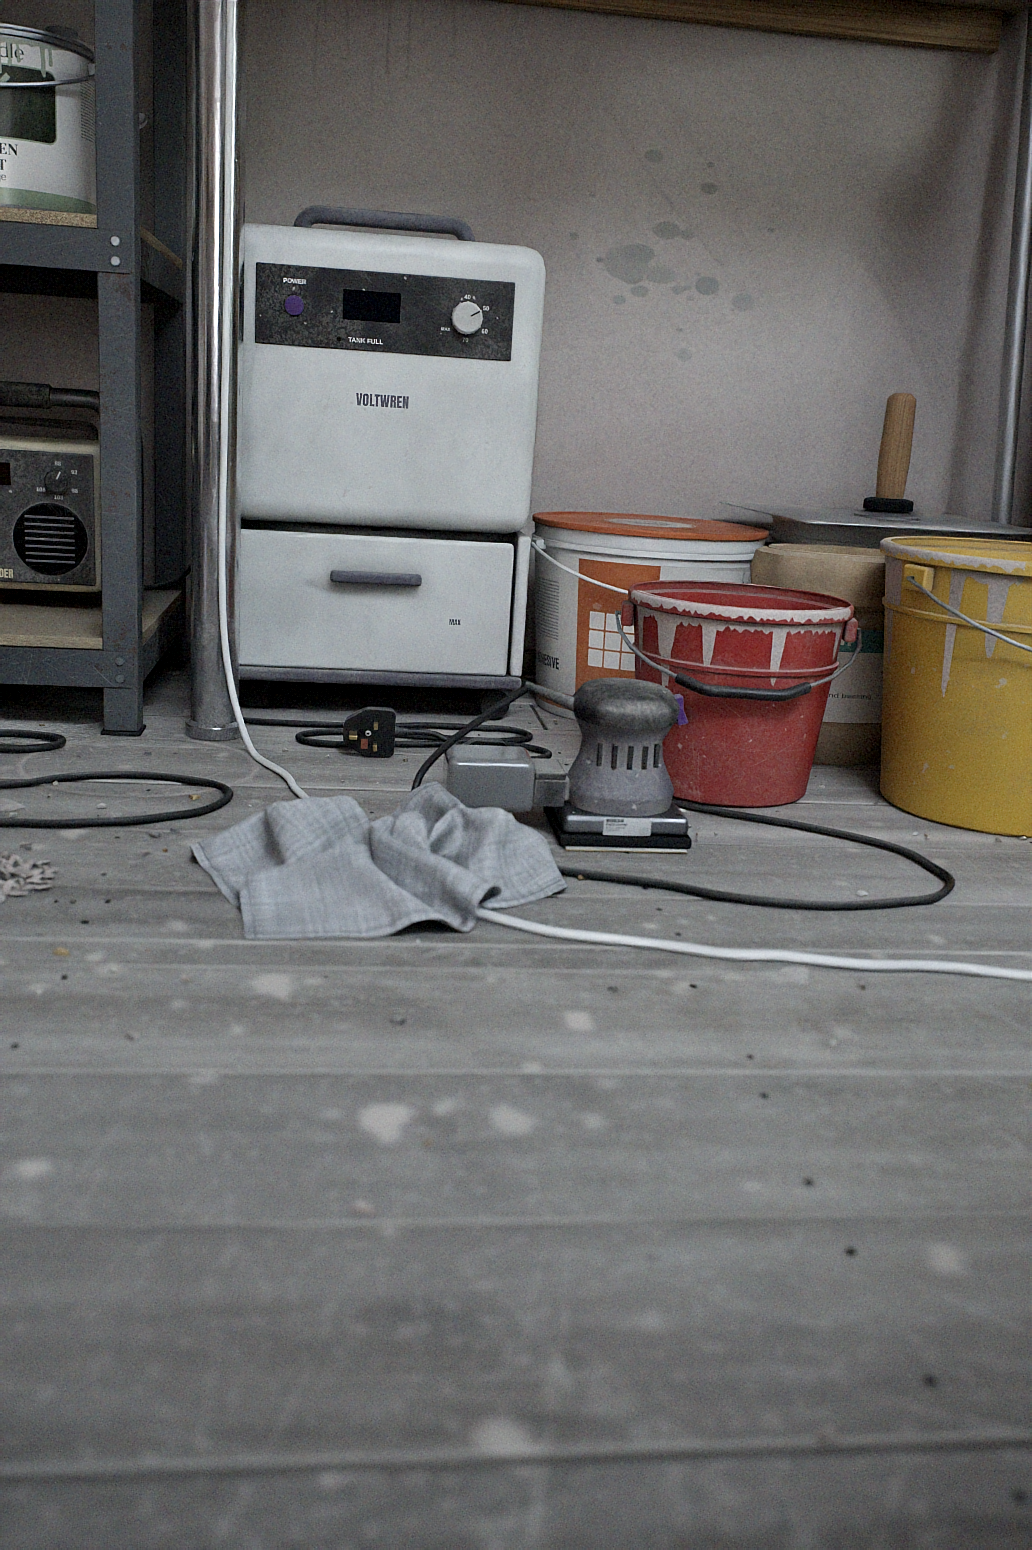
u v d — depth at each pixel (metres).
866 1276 0.576
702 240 1.745
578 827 1.123
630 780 1.125
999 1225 0.620
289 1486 0.443
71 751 1.326
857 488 1.853
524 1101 0.703
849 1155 0.672
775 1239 0.598
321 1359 0.504
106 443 1.324
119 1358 0.497
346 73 1.646
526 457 1.490
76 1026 0.753
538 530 1.614
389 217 1.583
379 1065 0.732
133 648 1.378
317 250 1.406
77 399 1.512
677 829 1.134
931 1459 0.474
